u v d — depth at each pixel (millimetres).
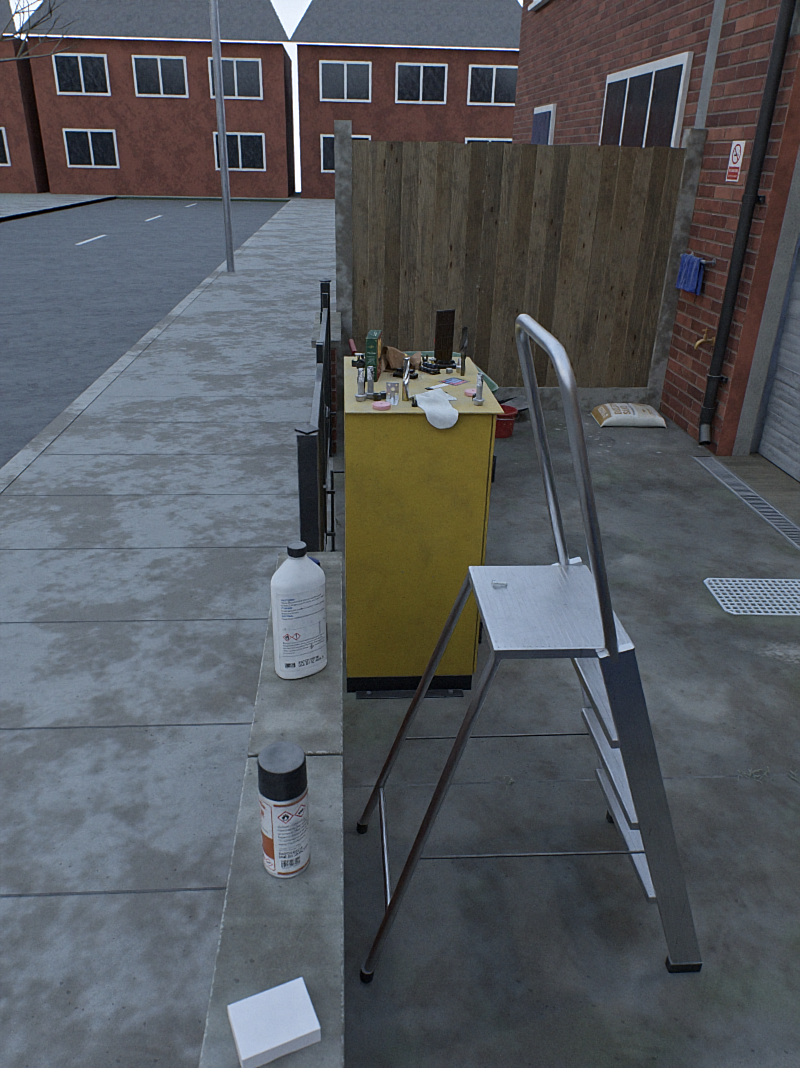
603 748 1721
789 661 2723
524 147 4671
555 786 2159
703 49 5477
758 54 4097
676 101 5815
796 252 4195
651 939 1741
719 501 3994
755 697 2536
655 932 1757
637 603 3059
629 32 6869
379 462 2185
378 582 2349
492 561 3354
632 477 4273
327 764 1293
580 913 1797
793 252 4132
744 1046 1534
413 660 2478
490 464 2209
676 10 5909
